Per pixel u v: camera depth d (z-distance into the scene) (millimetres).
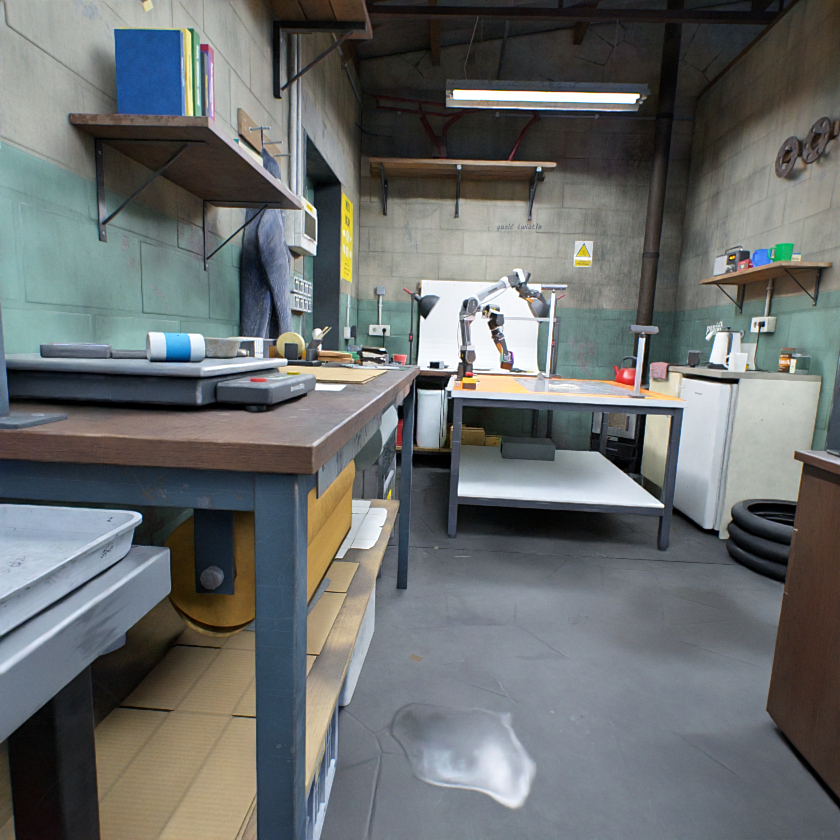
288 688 510
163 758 767
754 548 2411
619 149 4399
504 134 4424
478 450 3763
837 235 2651
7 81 984
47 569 319
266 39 2256
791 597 1356
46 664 304
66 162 1142
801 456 1328
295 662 506
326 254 3866
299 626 511
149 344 635
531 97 3471
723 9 4231
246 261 2074
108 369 600
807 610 1295
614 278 4552
